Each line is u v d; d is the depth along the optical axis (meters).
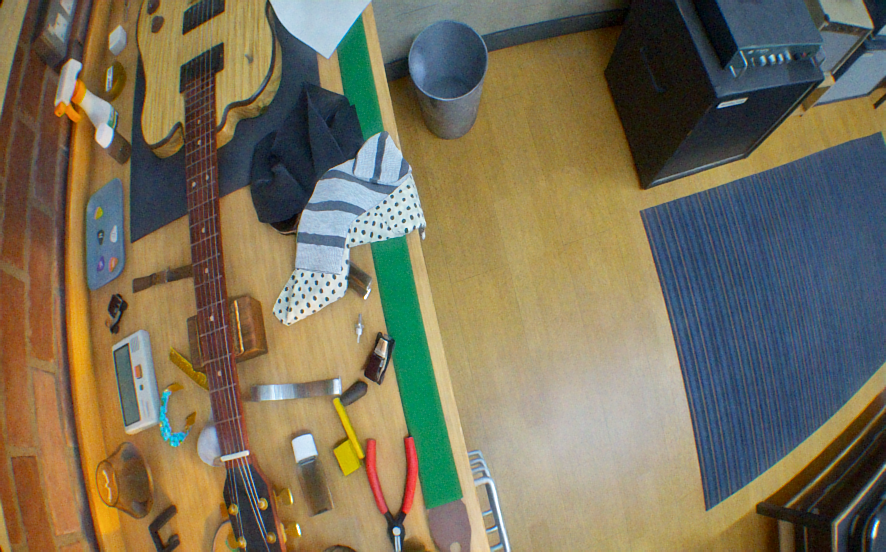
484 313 1.524
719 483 1.413
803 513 1.104
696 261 1.549
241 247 0.630
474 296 1.533
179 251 0.630
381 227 0.613
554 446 1.452
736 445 1.434
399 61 1.581
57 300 0.549
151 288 0.620
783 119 1.299
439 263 1.551
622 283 1.541
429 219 1.576
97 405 0.579
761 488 1.407
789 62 1.042
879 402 1.443
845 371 1.469
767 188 1.603
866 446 1.196
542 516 1.413
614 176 1.606
